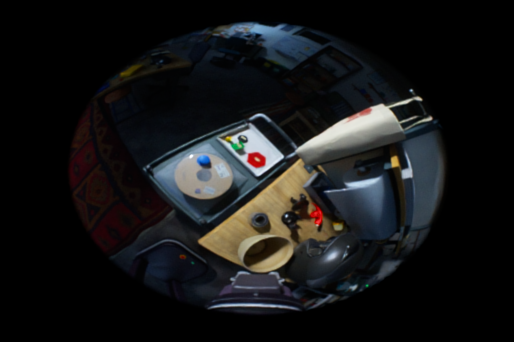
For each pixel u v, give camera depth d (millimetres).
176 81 874
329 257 300
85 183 563
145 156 1034
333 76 1877
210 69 1731
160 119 1178
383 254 1200
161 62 507
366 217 378
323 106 2036
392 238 1403
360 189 332
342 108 2071
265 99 2041
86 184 571
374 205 329
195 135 1338
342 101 2014
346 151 318
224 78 1797
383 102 1634
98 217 563
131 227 758
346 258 270
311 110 1775
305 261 334
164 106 1224
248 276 74
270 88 2251
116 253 483
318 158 394
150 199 958
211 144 585
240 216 421
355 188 342
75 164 476
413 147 265
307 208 560
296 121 1974
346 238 360
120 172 859
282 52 1852
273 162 708
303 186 575
